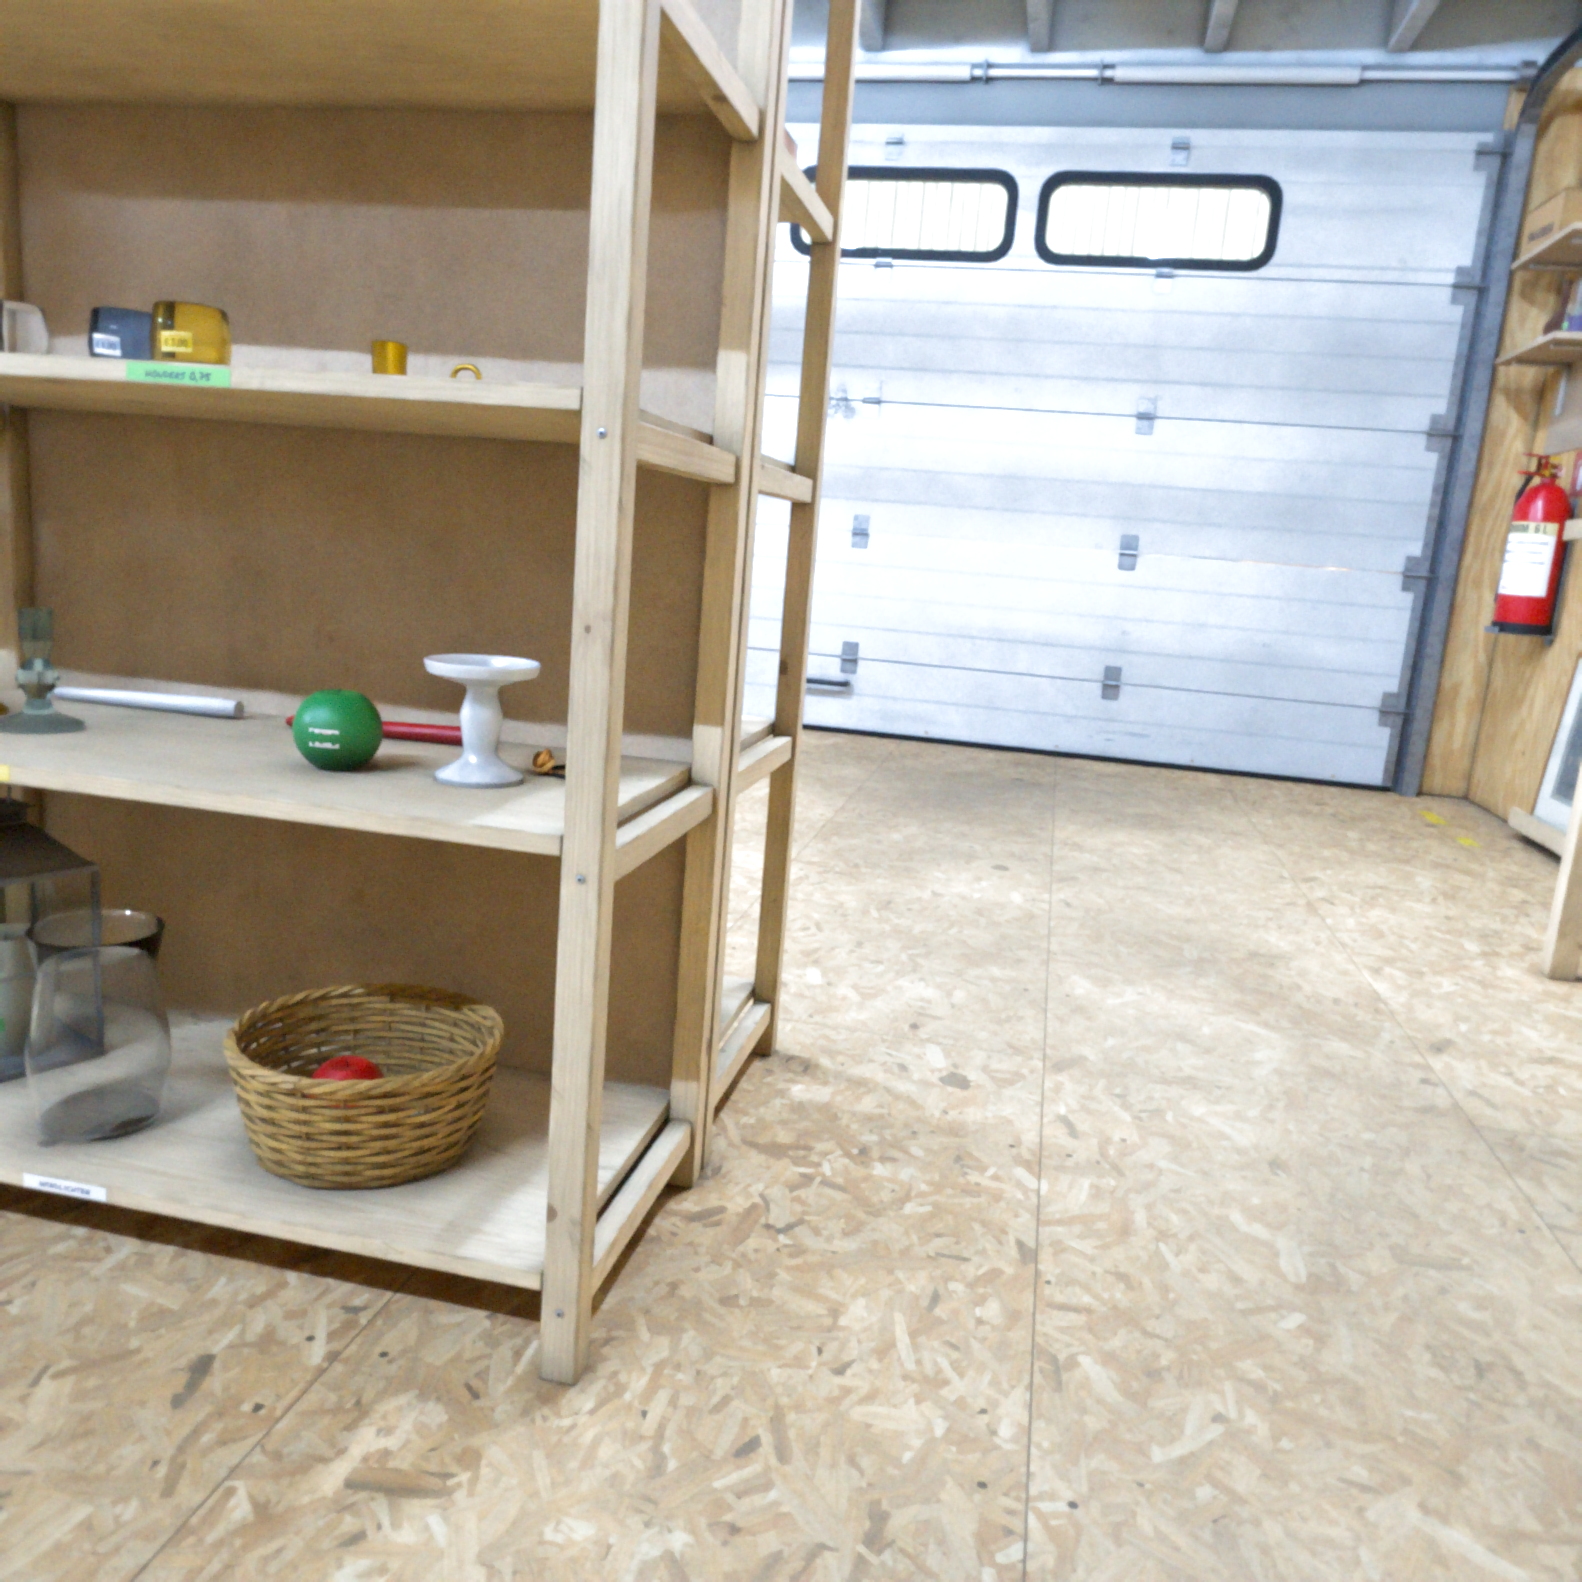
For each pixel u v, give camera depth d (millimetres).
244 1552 887
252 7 1064
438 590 1392
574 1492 966
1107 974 2298
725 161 1250
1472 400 4311
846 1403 1090
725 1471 1000
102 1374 1053
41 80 1302
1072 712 4815
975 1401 1106
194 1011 1555
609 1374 1103
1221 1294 1302
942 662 4884
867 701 4972
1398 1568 956
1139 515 4643
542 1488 967
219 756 1197
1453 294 4303
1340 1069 1935
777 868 1759
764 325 1293
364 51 1145
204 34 1135
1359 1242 1427
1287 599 4587
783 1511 963
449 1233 1119
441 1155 1209
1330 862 3380
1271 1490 1027
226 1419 1013
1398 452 4426
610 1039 1444
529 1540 917
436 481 1371
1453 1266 1392
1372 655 4561
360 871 1474
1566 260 4009
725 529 1287
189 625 1464
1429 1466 1070
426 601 1398
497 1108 1364
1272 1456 1067
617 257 909
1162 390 4549
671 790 1282
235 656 1459
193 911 1531
